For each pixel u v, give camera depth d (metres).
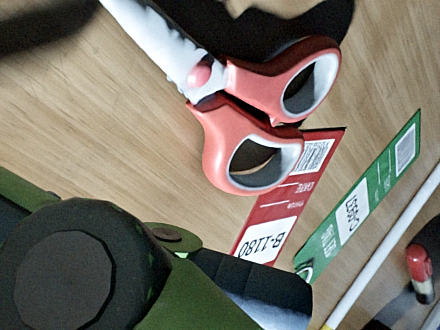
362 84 0.471
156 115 0.335
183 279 0.105
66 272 0.104
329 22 0.403
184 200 0.389
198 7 0.318
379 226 0.637
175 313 0.099
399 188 0.624
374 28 0.444
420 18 0.482
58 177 0.309
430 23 0.497
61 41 0.273
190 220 0.404
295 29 0.382
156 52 0.296
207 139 0.365
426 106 0.571
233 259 0.170
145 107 0.327
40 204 0.114
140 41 0.286
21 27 0.257
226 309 0.103
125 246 0.104
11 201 0.114
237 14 0.340
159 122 0.339
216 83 0.336
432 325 0.941
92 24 0.279
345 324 0.712
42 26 0.263
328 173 0.504
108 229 0.105
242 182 0.395
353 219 0.580
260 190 0.411
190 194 0.391
